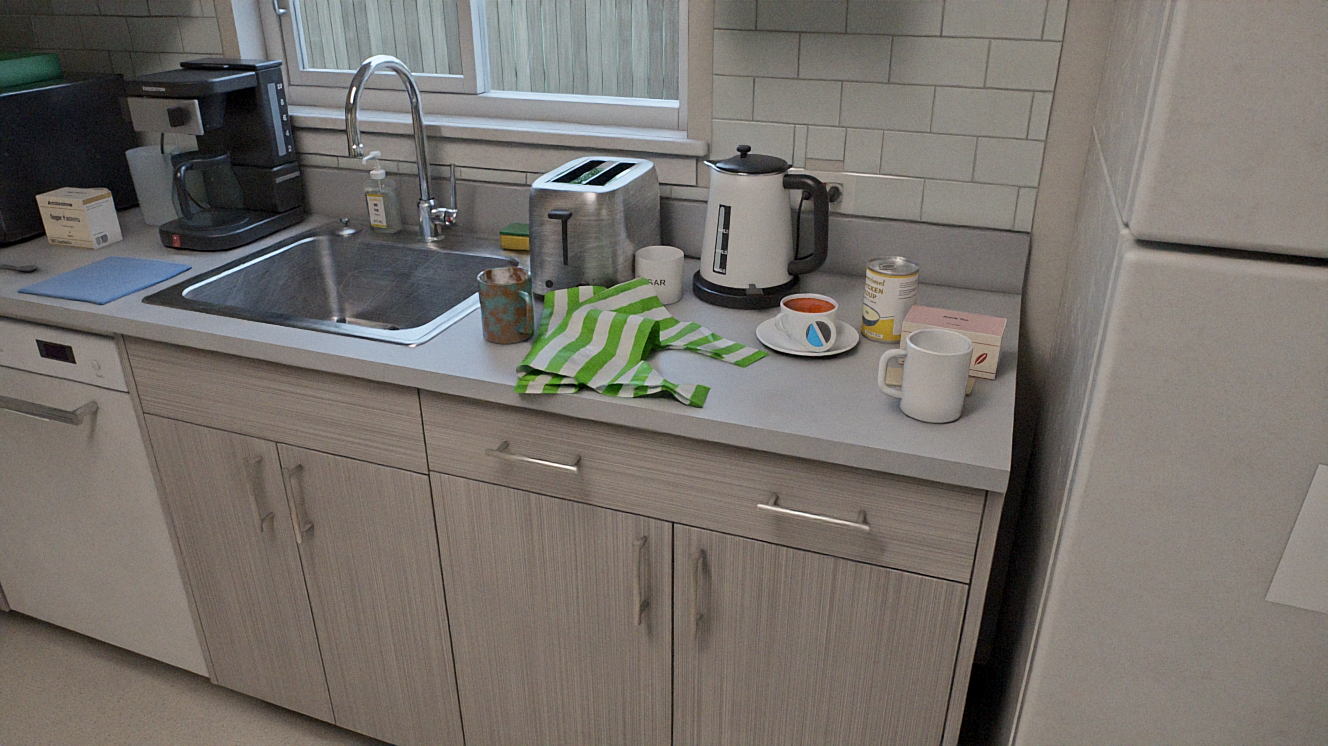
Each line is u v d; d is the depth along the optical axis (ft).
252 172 6.091
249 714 6.236
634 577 4.181
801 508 3.858
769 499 3.838
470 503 4.529
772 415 3.791
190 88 5.388
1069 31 4.521
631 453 4.056
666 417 3.836
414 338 4.511
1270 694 3.132
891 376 4.091
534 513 4.404
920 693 4.025
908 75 4.857
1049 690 3.441
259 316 4.770
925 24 4.727
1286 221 2.551
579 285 4.778
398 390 4.402
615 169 5.173
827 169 5.225
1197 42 2.458
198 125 5.417
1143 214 2.681
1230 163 2.545
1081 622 3.280
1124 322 2.818
